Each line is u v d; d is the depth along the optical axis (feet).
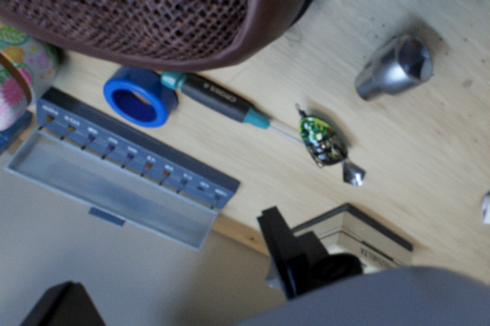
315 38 0.789
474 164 0.990
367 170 1.100
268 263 1.741
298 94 0.921
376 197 1.198
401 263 1.306
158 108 0.957
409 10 0.702
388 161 1.050
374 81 0.747
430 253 1.413
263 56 0.852
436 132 0.928
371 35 0.758
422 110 0.883
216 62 0.564
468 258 1.385
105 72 0.997
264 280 1.697
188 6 0.453
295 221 1.428
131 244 1.444
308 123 0.915
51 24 0.537
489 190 1.060
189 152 1.210
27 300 1.208
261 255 1.737
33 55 0.857
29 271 1.239
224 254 1.638
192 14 0.465
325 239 1.223
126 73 0.923
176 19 0.473
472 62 0.760
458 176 1.040
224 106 0.933
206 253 1.595
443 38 0.732
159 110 0.962
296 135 1.041
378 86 0.732
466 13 0.685
